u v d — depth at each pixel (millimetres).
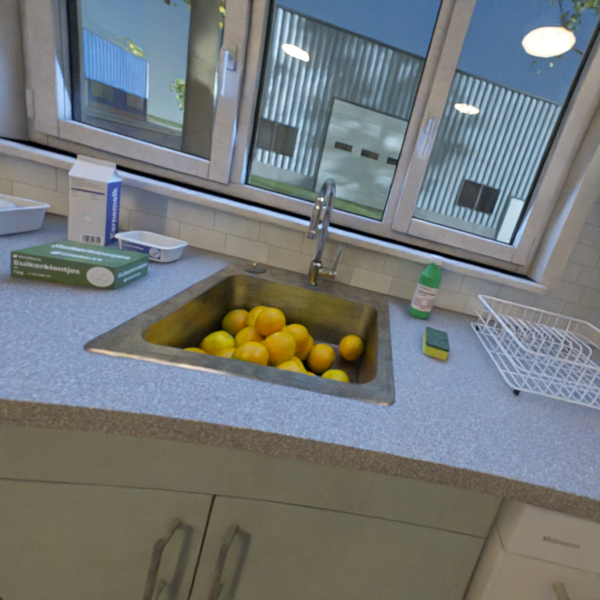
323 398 492
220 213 935
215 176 971
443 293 1036
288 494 488
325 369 769
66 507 469
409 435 468
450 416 535
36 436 437
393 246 958
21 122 926
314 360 758
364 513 506
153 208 923
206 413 411
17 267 590
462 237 1058
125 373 442
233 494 482
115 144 937
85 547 489
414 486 497
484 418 556
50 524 475
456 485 447
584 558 499
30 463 447
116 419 392
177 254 824
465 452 468
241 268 893
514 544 488
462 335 879
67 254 617
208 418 405
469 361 743
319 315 904
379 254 991
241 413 425
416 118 973
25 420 385
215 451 461
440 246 1086
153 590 468
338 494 493
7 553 484
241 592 532
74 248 647
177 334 640
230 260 933
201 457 462
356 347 842
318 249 898
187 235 948
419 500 504
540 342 997
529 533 484
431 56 930
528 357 860
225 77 902
